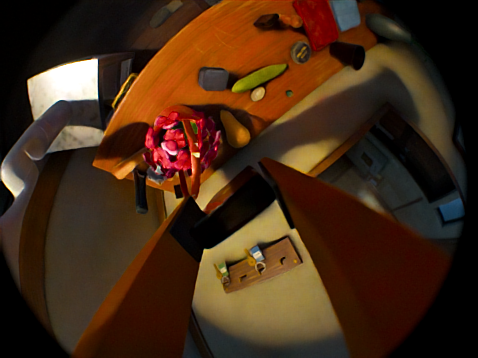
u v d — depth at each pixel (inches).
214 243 2.15
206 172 21.09
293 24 6.89
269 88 14.05
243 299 13.37
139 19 17.25
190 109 12.17
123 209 21.50
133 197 24.87
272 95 14.91
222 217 2.04
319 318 8.36
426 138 5.50
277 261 12.58
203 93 12.27
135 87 9.23
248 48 9.91
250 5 6.39
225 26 7.76
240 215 2.01
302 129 15.75
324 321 7.93
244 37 8.94
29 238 5.31
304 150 14.96
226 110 14.65
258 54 10.60
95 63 8.47
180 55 8.75
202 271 17.76
